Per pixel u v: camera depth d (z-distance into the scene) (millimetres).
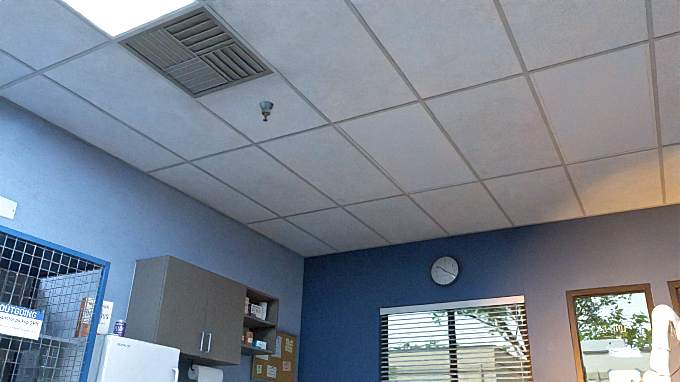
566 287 4802
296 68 3123
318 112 3518
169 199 4581
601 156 3935
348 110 3498
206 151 4042
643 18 2691
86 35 2917
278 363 5451
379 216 5083
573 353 4588
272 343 4970
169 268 3992
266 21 2783
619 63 3001
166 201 4548
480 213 4955
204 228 4889
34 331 2706
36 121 3656
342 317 5732
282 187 4569
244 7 2698
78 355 3208
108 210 4033
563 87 3211
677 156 3917
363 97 3364
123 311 3994
